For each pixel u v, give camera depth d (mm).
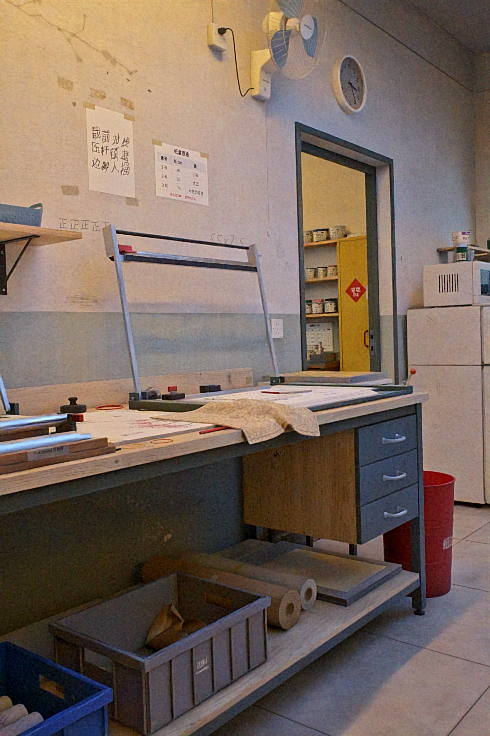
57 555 2253
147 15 2569
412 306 4325
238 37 2987
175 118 2684
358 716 1863
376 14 3964
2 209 1956
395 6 4151
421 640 2308
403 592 2396
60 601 2262
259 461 2405
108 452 1374
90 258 2360
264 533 3124
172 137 2671
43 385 2212
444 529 2672
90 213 2361
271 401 2005
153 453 1436
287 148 3271
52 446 1274
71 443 1306
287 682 2058
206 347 2821
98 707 1397
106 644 1591
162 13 2630
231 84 2949
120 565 2462
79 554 2322
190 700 1625
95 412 2095
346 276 5392
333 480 2215
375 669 2120
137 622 1935
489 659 2161
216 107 2873
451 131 4817
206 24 2825
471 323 3927
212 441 1581
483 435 3932
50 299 2234
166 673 1564
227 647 1731
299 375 2965
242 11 3008
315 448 2253
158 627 1965
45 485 1232
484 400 3913
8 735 1450
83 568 2334
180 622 1832
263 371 3121
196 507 2772
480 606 2575
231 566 2371
